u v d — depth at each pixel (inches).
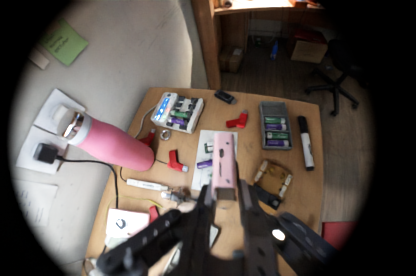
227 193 3.56
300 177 9.54
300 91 43.27
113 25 10.85
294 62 48.98
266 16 46.41
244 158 11.37
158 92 17.11
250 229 2.47
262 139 11.36
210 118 13.71
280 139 10.81
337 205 27.13
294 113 11.68
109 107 13.44
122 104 15.10
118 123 15.12
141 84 17.40
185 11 22.84
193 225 2.81
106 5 9.23
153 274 9.12
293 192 9.28
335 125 35.30
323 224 10.15
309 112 11.30
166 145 13.73
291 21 43.75
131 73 15.24
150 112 16.06
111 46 11.56
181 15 21.95
